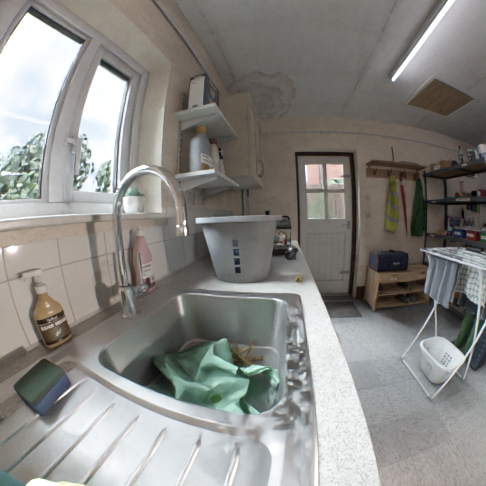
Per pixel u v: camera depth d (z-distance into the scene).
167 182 0.329
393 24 0.446
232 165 1.170
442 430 0.308
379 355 1.189
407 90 1.143
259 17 0.663
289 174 2.262
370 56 0.875
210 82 0.775
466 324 0.831
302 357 0.271
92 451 0.064
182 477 0.076
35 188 2.144
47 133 0.295
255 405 0.321
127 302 0.384
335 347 0.290
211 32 0.778
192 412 0.168
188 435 0.136
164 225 0.749
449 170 1.366
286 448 0.119
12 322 0.141
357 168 2.122
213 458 0.109
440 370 0.658
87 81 0.362
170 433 0.134
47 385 0.102
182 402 0.182
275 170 2.284
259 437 0.139
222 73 1.278
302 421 0.153
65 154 0.372
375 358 1.168
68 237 0.325
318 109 1.908
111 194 0.617
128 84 0.590
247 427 0.151
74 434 0.072
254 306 0.535
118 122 0.620
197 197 1.054
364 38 0.699
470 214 1.784
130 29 0.332
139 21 0.325
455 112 1.069
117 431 0.111
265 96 1.690
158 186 0.729
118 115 0.616
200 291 0.584
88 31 0.213
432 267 0.898
